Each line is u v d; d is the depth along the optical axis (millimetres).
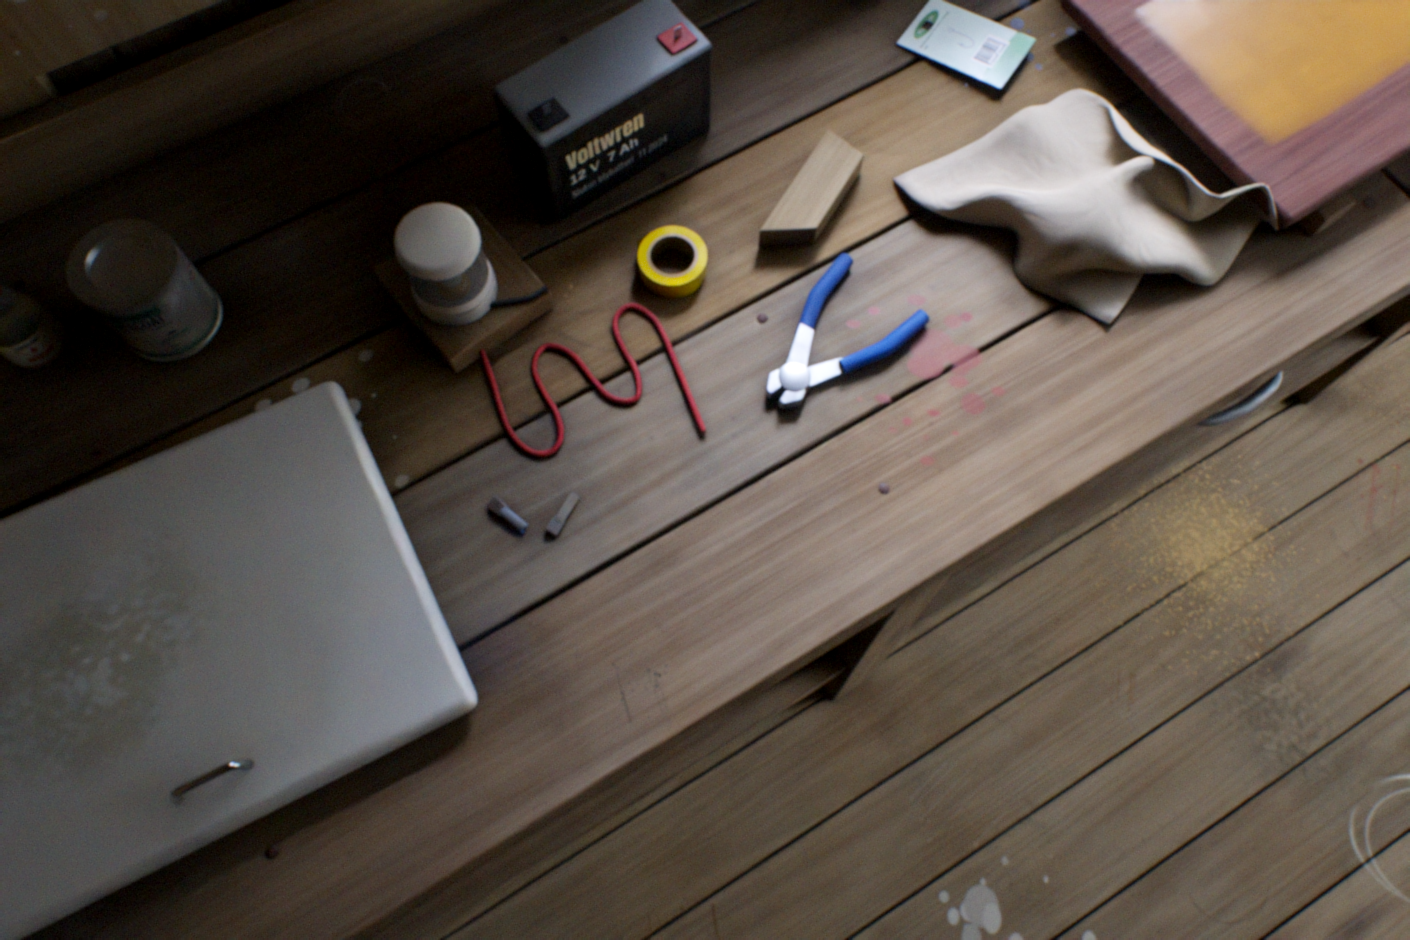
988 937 1465
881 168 862
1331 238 841
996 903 1481
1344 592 1648
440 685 683
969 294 820
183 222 838
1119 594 1643
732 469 765
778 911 1475
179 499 728
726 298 817
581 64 779
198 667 687
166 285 731
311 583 707
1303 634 1624
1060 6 925
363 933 662
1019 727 1569
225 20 873
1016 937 1466
